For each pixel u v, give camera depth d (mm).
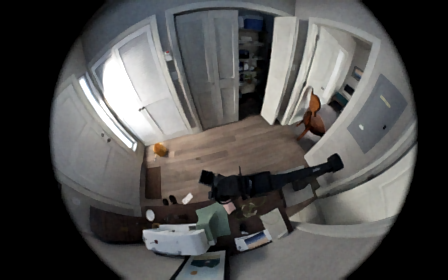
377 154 322
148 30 498
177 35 747
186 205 628
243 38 1567
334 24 302
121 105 988
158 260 204
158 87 1122
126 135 1329
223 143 1879
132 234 372
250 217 579
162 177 1441
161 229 372
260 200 657
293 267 117
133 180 1161
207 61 1131
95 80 422
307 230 356
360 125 542
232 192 241
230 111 1953
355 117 597
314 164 1373
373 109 342
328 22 347
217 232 499
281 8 601
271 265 189
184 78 1170
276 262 200
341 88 2265
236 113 2027
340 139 859
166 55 832
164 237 267
